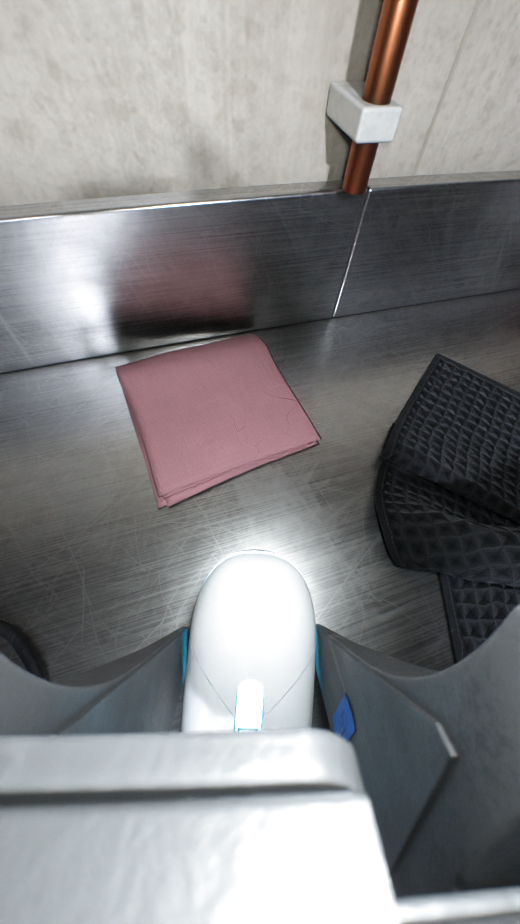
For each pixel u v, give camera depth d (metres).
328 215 0.205
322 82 0.166
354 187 0.180
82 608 0.166
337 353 0.267
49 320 0.211
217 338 0.266
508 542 0.155
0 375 0.234
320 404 0.240
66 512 0.189
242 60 0.150
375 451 0.223
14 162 0.157
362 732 0.078
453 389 0.253
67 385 0.234
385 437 0.230
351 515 0.200
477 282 0.302
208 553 0.184
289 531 0.193
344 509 0.202
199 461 0.205
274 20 0.142
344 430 0.230
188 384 0.228
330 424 0.232
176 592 0.173
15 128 0.147
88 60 0.137
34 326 0.211
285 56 0.153
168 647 0.100
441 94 0.185
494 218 0.244
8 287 0.186
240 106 0.165
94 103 0.148
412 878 0.057
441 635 0.171
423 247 0.249
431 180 0.210
